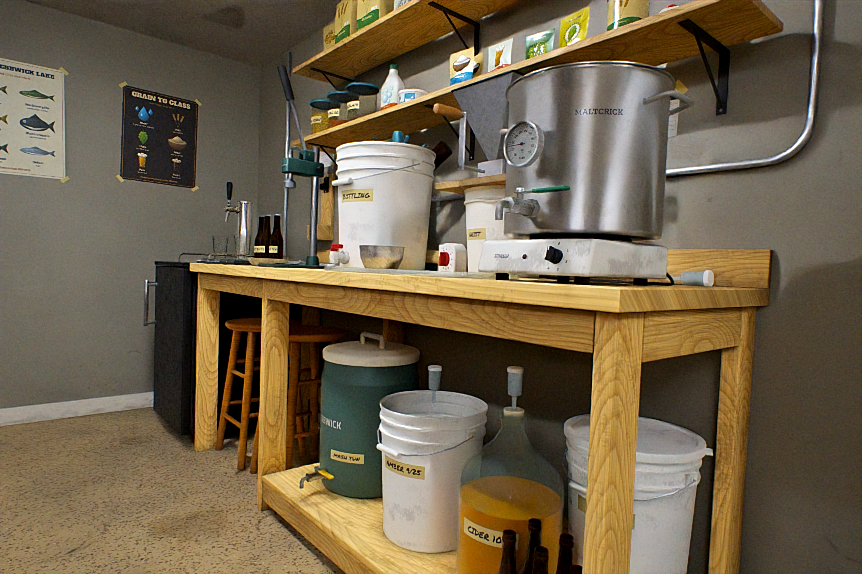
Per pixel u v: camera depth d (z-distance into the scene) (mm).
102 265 2905
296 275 1579
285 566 1524
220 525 1745
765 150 1218
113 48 2880
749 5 1061
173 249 3136
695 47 1264
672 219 1381
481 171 1435
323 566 1531
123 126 2931
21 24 2622
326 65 2373
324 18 2695
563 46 1461
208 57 3202
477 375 1922
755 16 1104
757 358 1230
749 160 1225
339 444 1687
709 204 1311
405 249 1523
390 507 1426
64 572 1455
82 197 2827
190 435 2622
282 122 3165
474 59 1761
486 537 1151
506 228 1023
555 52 1348
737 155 1263
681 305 917
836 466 1116
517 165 917
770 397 1210
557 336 901
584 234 949
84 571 1463
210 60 3210
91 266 2872
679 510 1145
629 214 899
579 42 1294
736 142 1265
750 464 1241
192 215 3194
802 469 1162
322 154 2791
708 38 1207
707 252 1295
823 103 1134
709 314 1045
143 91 2985
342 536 1452
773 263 1205
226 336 2532
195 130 3176
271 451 1862
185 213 3167
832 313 1122
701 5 1075
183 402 2422
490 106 1391
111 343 2955
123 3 2617
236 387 2577
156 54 3018
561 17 1646
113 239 2932
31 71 2656
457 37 2005
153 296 3080
